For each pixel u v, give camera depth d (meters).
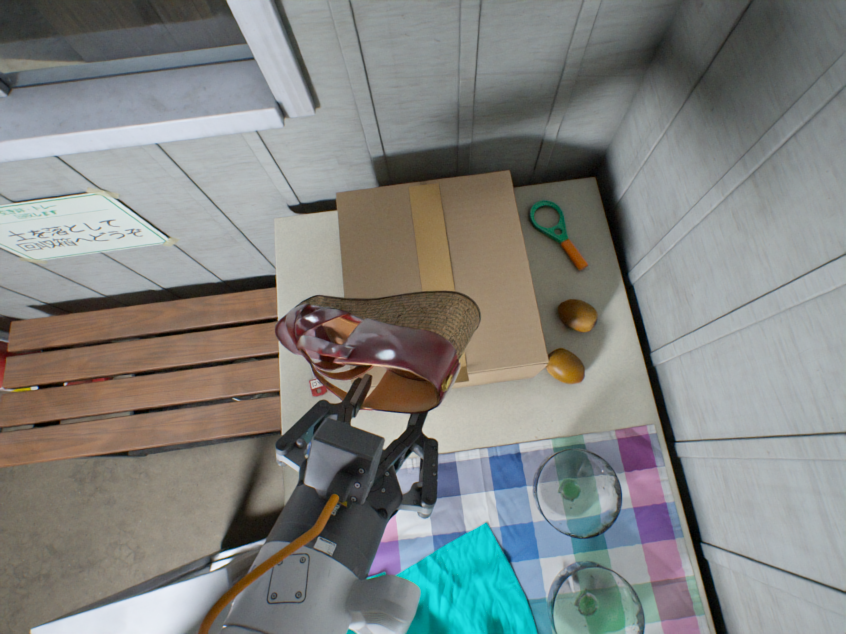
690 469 0.754
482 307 0.713
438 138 0.813
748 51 0.509
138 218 0.919
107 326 1.190
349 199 0.773
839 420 0.454
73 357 1.169
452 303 0.471
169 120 0.657
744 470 0.614
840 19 0.399
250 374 1.145
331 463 0.305
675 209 0.696
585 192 0.920
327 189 0.917
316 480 0.313
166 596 0.795
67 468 1.505
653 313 0.809
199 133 0.684
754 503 0.602
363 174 0.885
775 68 0.475
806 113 0.441
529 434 0.789
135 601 0.794
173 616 0.786
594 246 0.886
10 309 1.264
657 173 0.733
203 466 1.496
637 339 0.832
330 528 0.322
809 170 0.451
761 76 0.495
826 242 0.442
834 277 0.434
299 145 0.784
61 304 1.276
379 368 0.689
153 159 0.770
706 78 0.585
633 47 0.676
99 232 0.949
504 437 0.789
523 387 0.812
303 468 0.377
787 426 0.525
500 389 0.812
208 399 1.133
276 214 0.980
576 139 0.868
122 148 0.737
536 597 0.717
